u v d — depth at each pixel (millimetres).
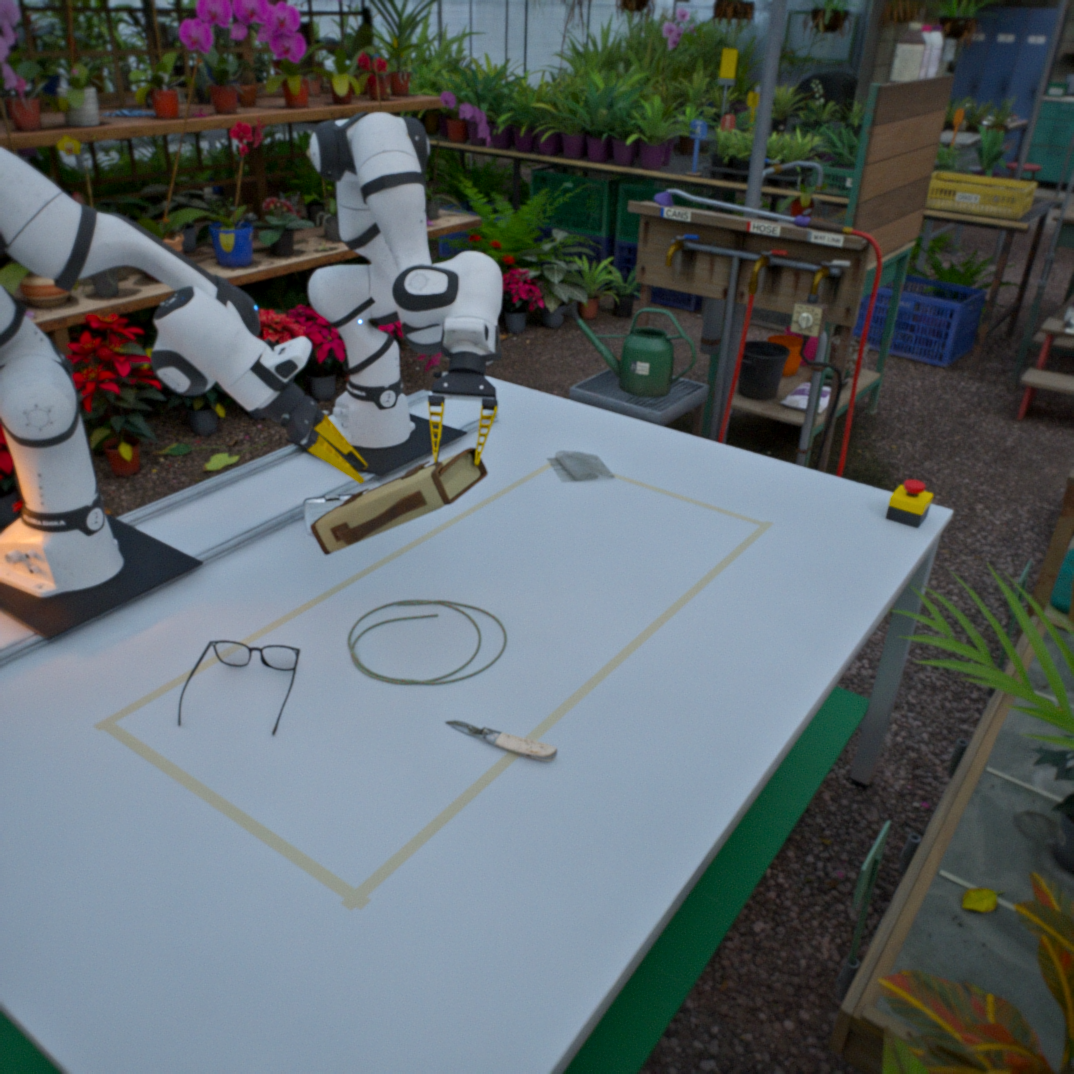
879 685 2230
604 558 1807
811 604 1691
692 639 1587
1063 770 1427
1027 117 10224
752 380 4064
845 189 5092
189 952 1048
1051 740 512
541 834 1210
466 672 1492
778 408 4029
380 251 1942
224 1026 975
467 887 1135
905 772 2429
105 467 3801
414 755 1327
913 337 5473
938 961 1361
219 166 4813
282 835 1195
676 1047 1774
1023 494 3847
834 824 2268
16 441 1439
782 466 2189
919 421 4492
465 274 1572
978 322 5315
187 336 1294
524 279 5278
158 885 1124
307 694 1434
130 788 1257
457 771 1302
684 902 1777
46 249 1262
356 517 1469
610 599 1685
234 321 1323
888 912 1434
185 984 1015
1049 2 10079
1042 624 2119
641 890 1139
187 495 1942
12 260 6123
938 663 557
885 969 1350
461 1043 967
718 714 1423
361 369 2071
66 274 1293
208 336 1297
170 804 1235
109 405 3620
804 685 1490
